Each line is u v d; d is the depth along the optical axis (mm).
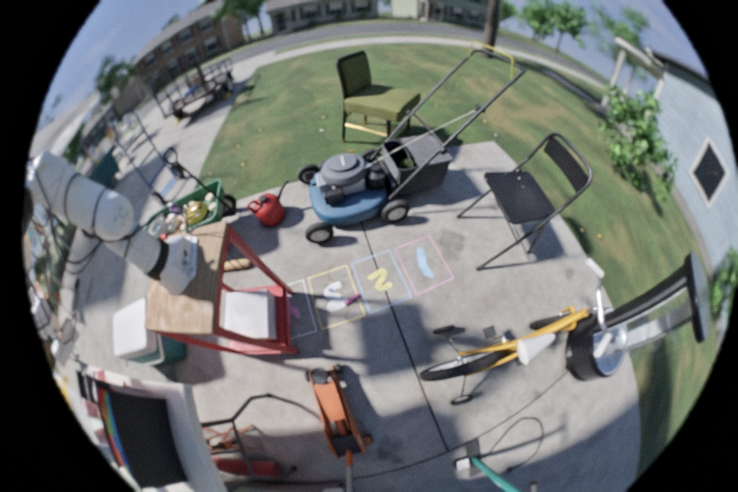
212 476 165
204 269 533
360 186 1404
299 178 1632
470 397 796
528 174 1145
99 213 180
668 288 300
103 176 1728
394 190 1450
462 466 602
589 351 696
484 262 1252
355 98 1612
